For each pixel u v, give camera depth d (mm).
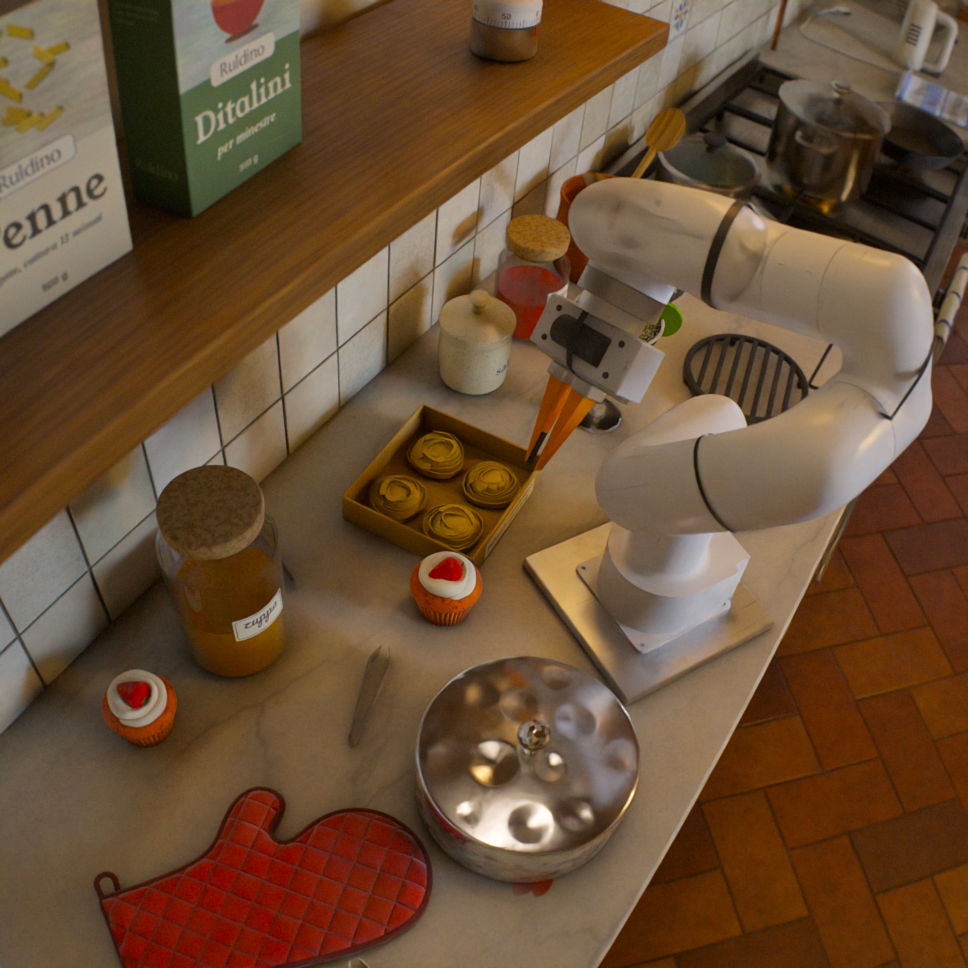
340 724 968
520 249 1265
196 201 631
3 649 872
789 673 2099
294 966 785
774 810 1877
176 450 985
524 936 837
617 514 837
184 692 974
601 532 1139
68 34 476
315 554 1105
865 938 1695
